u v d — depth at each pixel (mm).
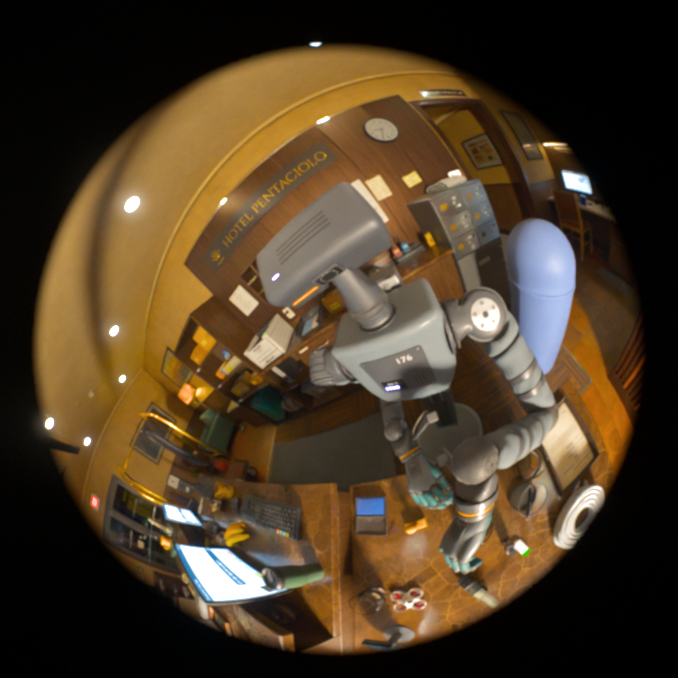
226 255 1284
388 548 268
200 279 1397
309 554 281
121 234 359
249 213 1071
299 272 184
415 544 241
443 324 246
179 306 1575
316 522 373
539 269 361
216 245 1203
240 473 1737
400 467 1079
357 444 1455
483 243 858
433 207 773
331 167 876
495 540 113
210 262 1298
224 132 359
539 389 160
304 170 878
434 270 1027
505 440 130
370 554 272
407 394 376
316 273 187
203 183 764
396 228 1214
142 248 715
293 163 824
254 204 1025
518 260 461
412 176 886
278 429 2352
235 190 908
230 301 1598
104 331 670
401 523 318
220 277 1420
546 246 277
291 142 682
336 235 156
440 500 233
